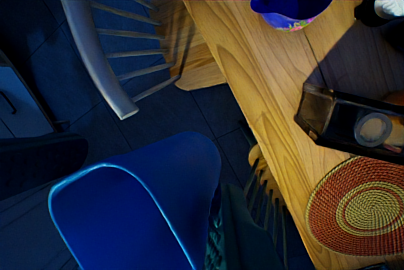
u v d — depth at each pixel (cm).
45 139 6.7
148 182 6.0
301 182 43.6
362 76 34.4
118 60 119.8
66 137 7.7
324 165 41.4
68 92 134.4
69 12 35.8
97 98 131.3
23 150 5.5
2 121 99.6
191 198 8.1
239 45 37.1
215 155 13.9
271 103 39.5
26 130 107.9
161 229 12.0
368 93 35.1
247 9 34.7
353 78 34.8
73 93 133.8
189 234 6.6
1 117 99.6
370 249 45.4
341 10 31.7
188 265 8.2
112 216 10.5
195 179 9.2
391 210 41.1
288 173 43.5
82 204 9.2
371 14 29.9
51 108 142.1
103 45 118.4
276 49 36.0
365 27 31.8
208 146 13.6
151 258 9.8
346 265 49.0
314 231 46.8
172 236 11.1
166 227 12.1
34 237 122.3
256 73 38.2
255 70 38.0
